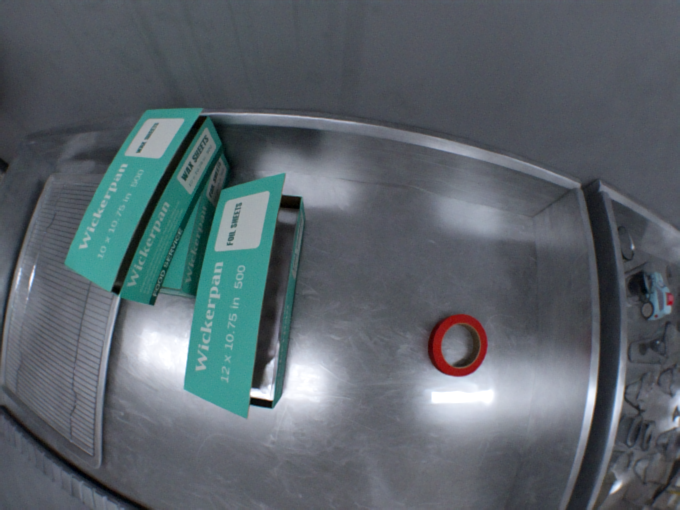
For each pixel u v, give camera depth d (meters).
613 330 0.308
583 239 0.368
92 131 0.440
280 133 0.443
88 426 0.385
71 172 0.578
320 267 0.506
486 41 0.234
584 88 0.227
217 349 0.340
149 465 0.391
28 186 0.497
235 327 0.335
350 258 0.511
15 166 0.432
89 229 0.318
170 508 0.363
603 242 0.362
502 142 0.393
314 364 0.459
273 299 0.425
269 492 0.389
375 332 0.474
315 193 0.547
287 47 0.303
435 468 0.400
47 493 0.333
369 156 0.471
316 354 0.464
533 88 0.271
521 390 0.436
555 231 0.453
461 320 0.455
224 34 0.282
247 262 0.357
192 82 0.367
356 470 0.404
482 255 0.513
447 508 0.370
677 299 0.454
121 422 0.413
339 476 0.400
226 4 0.237
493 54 0.248
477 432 0.417
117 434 0.404
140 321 0.473
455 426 0.423
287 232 0.455
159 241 0.361
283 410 0.436
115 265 0.293
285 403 0.439
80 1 0.175
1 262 0.429
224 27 0.271
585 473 0.249
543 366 0.425
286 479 0.398
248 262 0.356
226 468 0.400
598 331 0.315
